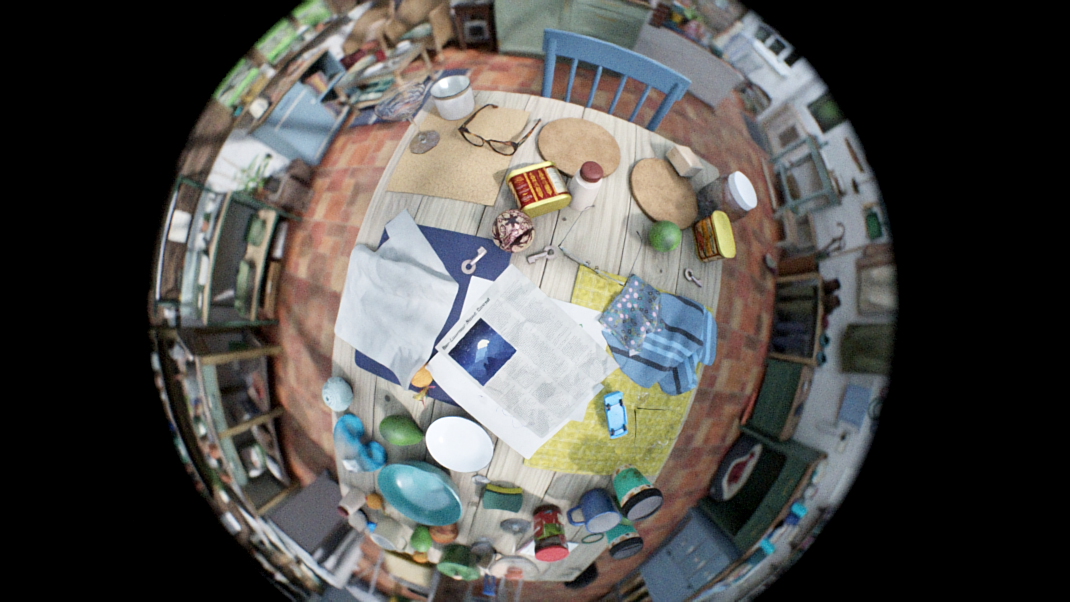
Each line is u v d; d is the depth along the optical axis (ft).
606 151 1.385
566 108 1.434
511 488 1.373
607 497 1.242
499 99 1.436
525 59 4.031
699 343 1.198
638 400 1.377
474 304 1.392
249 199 2.038
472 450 1.358
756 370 3.865
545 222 1.413
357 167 3.959
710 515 2.926
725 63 2.004
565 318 1.385
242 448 2.148
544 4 1.923
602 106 3.996
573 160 1.382
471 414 1.326
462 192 1.406
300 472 3.787
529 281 1.404
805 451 1.492
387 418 1.193
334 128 3.765
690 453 3.829
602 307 1.389
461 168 1.410
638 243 1.411
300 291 3.902
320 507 2.448
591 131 1.388
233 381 2.717
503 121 1.419
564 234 1.412
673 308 1.362
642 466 1.366
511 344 1.392
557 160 1.382
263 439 2.827
